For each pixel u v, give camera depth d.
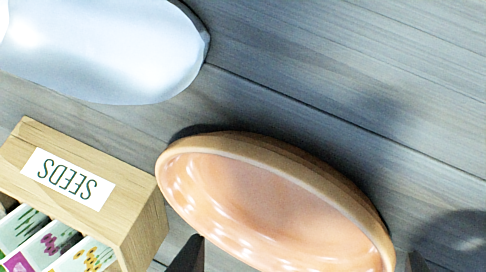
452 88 0.292
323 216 0.429
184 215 0.487
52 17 0.383
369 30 0.287
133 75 0.371
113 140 0.512
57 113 0.521
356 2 0.277
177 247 0.652
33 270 0.557
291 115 0.370
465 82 0.285
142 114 0.453
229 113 0.399
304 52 0.320
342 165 0.388
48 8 0.382
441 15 0.261
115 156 0.536
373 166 0.373
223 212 0.496
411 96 0.310
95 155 0.538
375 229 0.379
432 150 0.336
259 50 0.335
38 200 0.520
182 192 0.477
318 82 0.334
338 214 0.419
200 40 0.346
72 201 0.520
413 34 0.277
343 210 0.368
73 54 0.383
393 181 0.376
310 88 0.341
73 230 0.559
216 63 0.362
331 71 0.322
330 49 0.309
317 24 0.300
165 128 0.455
